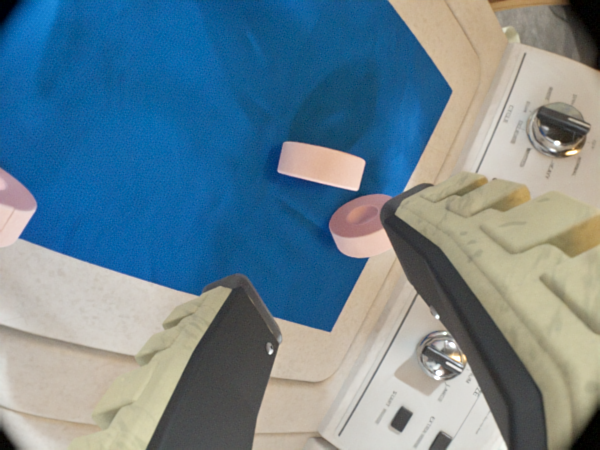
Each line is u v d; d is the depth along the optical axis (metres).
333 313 0.362
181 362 0.051
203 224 0.253
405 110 0.336
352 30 0.275
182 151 0.230
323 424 0.414
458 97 0.380
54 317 0.213
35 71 0.169
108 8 0.179
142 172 0.220
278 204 0.285
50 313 0.211
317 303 0.344
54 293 0.209
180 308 0.072
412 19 0.309
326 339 0.369
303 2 0.245
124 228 0.223
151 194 0.227
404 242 0.053
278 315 0.320
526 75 0.392
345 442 0.394
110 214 0.216
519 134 0.384
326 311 0.355
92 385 0.243
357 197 0.333
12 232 0.148
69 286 0.213
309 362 0.366
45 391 0.223
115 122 0.202
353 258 0.355
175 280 0.253
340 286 0.356
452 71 0.361
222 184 0.252
